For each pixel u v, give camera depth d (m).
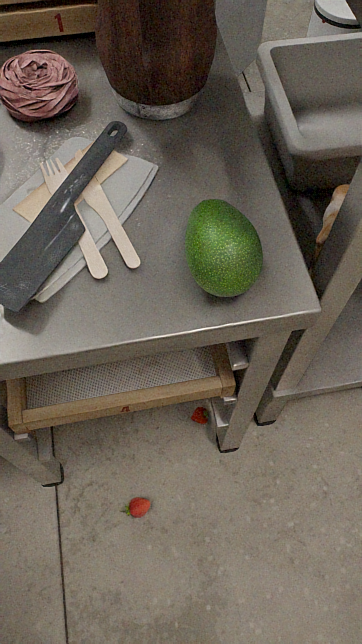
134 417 1.026
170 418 1.025
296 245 0.492
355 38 1.035
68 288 0.467
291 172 0.998
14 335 0.444
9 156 0.545
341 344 0.874
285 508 0.945
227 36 1.338
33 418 0.641
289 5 1.699
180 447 0.998
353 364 0.856
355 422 1.023
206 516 0.938
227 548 0.912
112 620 0.859
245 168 0.539
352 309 0.906
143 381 0.694
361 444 1.002
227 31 1.324
